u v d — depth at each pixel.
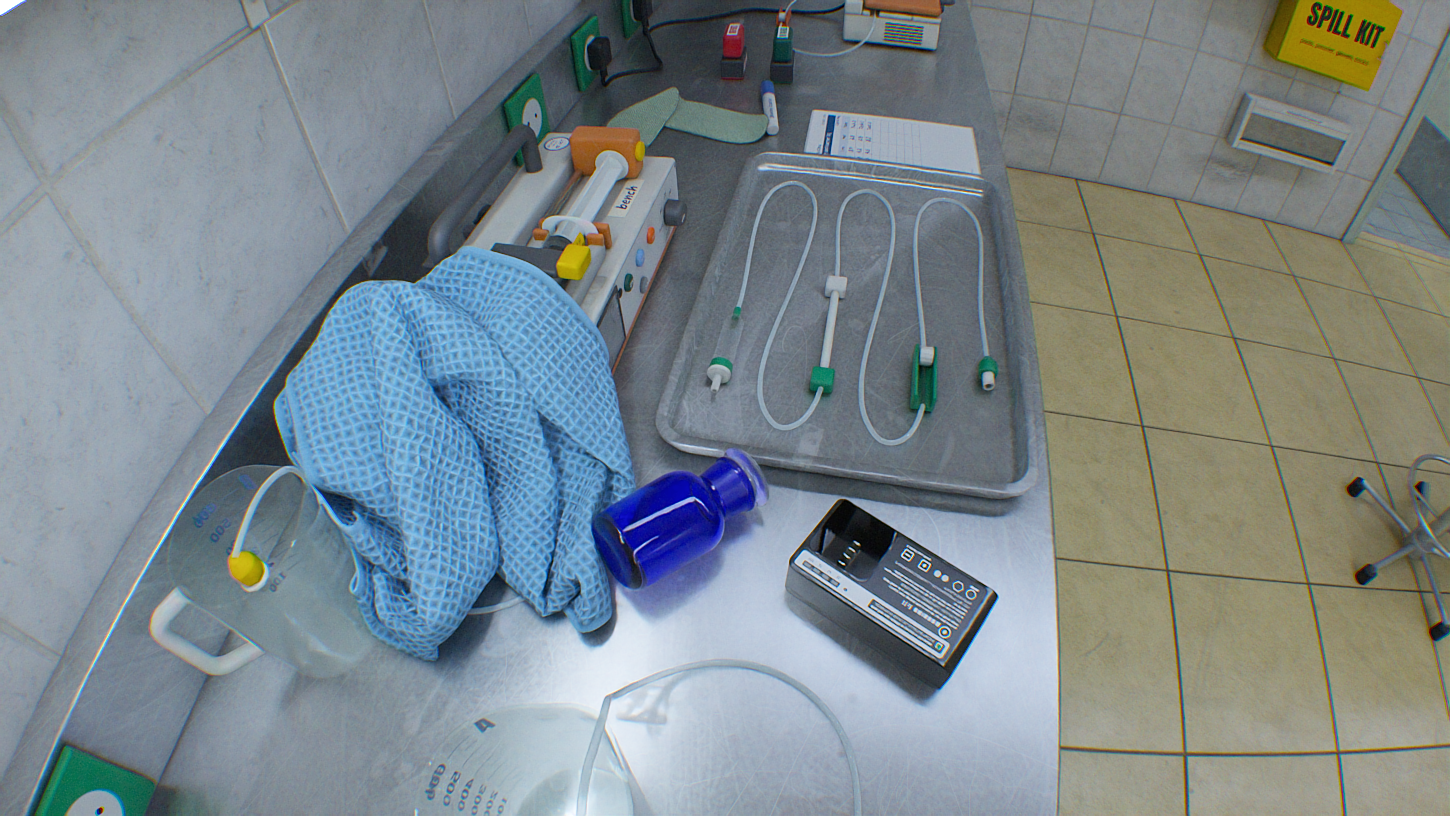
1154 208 2.238
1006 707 0.376
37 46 0.237
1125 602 1.303
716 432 0.518
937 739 0.367
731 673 0.401
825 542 0.447
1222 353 1.759
